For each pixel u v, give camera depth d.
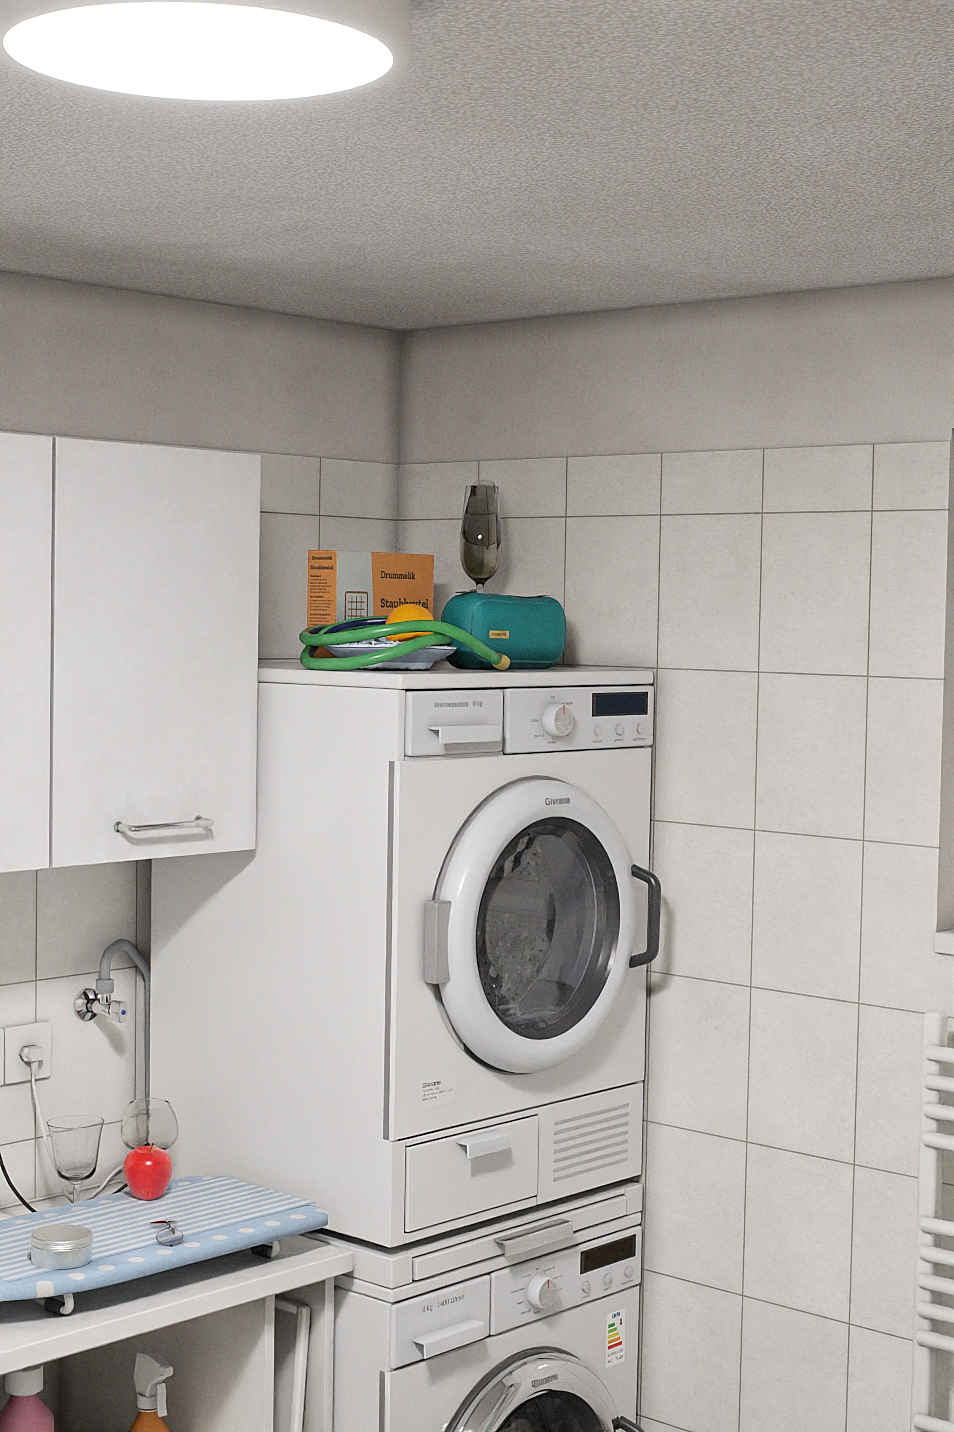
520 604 3.481
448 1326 3.266
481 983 3.233
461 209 2.728
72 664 3.035
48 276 3.344
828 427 3.350
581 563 3.678
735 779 3.478
